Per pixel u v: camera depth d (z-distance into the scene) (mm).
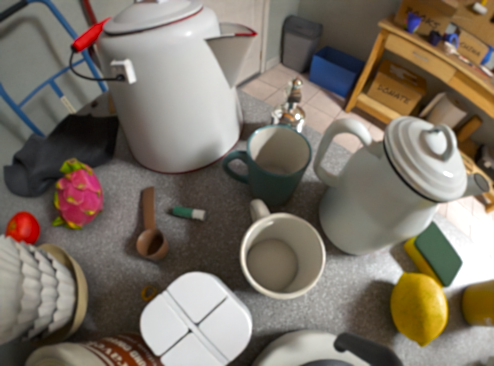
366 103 1574
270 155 317
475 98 921
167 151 293
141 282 244
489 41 870
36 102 646
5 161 432
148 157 307
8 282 154
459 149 1348
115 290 235
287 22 1735
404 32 990
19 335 110
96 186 249
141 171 333
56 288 169
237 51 236
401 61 1544
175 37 186
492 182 1220
